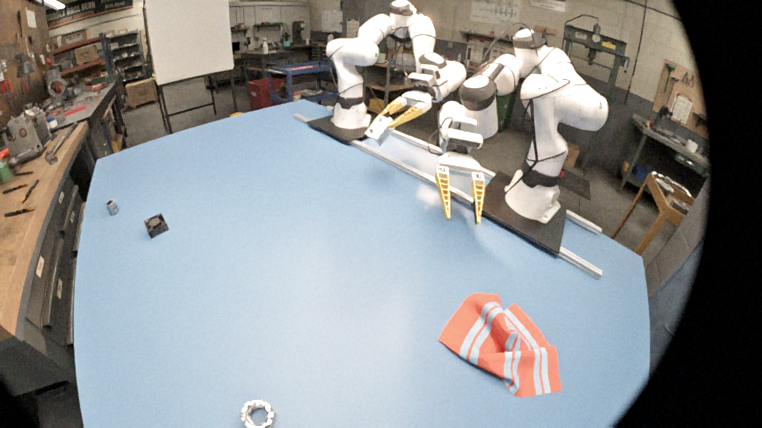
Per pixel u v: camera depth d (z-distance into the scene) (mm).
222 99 4733
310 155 958
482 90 536
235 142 1068
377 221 644
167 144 1071
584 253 467
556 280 420
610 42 1594
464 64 3623
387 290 465
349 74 1032
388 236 596
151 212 654
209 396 276
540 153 524
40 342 274
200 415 246
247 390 294
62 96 1947
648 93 1553
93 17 4787
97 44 5232
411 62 2093
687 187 1219
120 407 218
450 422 236
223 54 2566
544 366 265
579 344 276
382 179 815
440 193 521
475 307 397
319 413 269
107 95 1991
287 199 725
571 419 168
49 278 443
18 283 269
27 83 1363
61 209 683
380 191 758
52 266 480
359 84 1035
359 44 924
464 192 745
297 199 726
